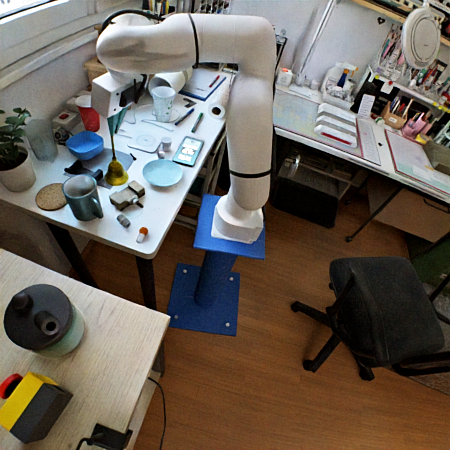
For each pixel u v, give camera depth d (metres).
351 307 0.975
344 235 1.854
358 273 0.843
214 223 0.811
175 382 1.129
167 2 0.987
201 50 0.406
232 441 1.029
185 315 1.306
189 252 1.532
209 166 1.130
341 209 2.008
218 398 1.124
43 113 0.767
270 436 1.064
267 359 1.267
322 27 1.193
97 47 0.378
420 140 1.391
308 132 1.172
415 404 1.239
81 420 0.346
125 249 0.649
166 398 1.083
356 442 1.094
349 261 0.881
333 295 1.551
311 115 1.279
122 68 0.402
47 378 0.353
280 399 1.166
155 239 0.662
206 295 1.201
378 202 1.538
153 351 0.428
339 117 1.253
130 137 0.860
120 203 0.667
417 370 0.867
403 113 1.410
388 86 1.332
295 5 1.290
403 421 1.179
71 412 0.349
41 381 0.311
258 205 0.568
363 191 2.140
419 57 0.870
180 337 1.251
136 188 0.705
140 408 0.838
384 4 1.101
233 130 0.427
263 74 0.437
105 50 0.375
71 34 0.740
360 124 1.349
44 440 0.317
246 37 0.384
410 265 1.157
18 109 0.548
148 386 0.885
